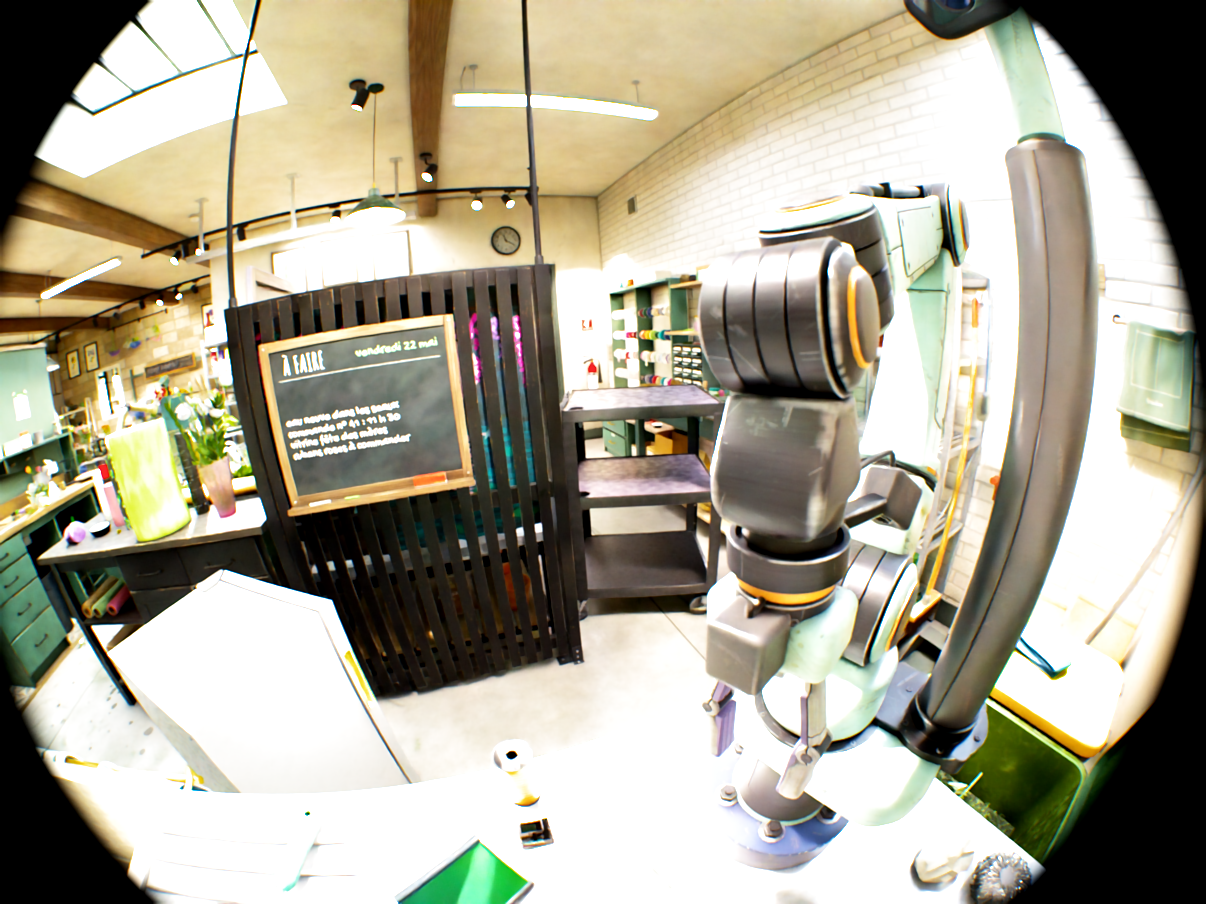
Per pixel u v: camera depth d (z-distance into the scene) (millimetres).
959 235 200
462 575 1434
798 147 1846
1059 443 126
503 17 1288
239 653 611
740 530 159
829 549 128
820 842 233
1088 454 818
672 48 1609
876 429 237
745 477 123
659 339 3786
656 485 1870
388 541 1311
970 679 174
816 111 1632
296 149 2080
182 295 4496
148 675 481
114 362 4163
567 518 1516
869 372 1797
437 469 1296
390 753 938
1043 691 467
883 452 159
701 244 2954
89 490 1754
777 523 117
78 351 3740
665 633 1843
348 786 732
